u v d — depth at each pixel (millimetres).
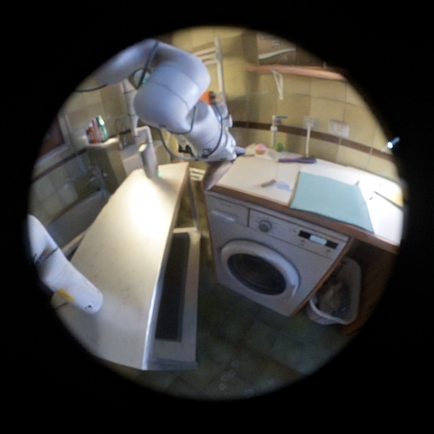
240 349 829
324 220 438
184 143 502
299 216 489
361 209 436
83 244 585
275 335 870
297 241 561
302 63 563
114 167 1038
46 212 1088
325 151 792
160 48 111
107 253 542
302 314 947
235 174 687
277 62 536
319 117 703
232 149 366
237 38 631
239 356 792
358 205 455
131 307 382
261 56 550
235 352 818
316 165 729
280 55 504
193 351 742
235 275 930
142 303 393
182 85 141
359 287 768
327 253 498
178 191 841
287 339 831
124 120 1517
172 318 817
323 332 803
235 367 736
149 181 979
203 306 1098
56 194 1147
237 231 740
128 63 111
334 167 710
